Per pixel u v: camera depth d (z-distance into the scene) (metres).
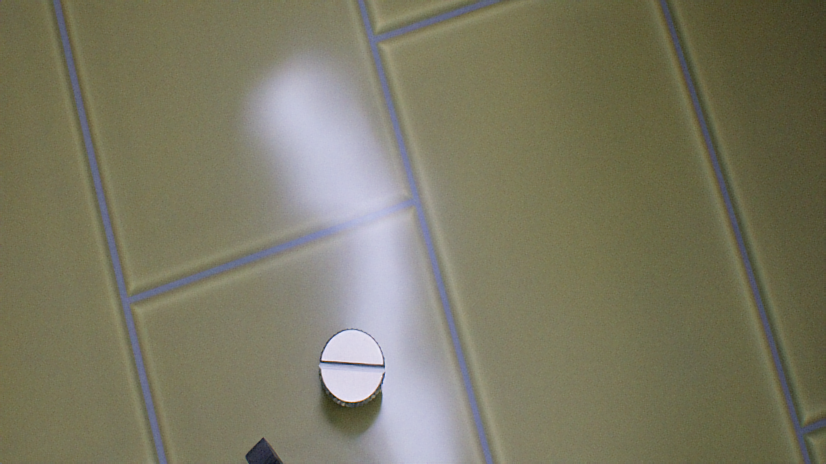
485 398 0.452
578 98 0.471
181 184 0.466
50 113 0.471
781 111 0.470
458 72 0.473
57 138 0.469
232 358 0.455
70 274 0.461
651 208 0.464
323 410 0.452
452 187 0.465
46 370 0.455
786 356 0.454
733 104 0.471
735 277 0.459
